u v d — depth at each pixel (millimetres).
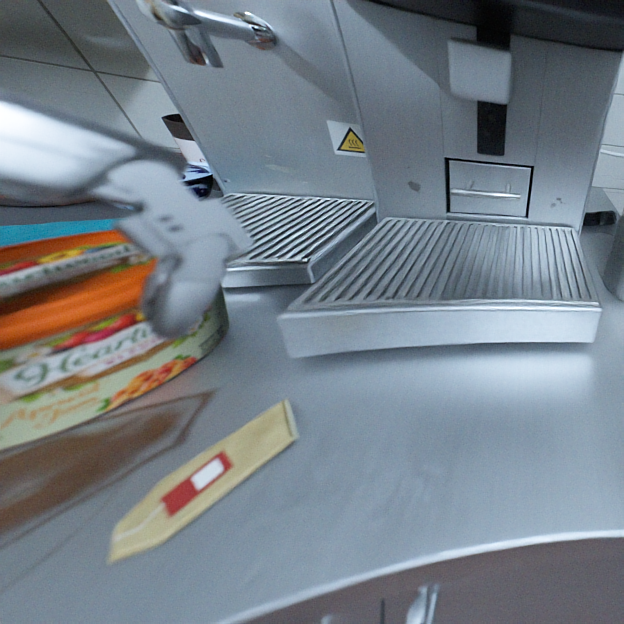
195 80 415
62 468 235
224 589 193
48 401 237
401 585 204
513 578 333
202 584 195
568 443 251
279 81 419
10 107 146
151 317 167
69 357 230
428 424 251
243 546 203
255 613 187
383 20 304
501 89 244
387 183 385
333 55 408
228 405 260
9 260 250
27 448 245
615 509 226
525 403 271
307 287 365
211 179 494
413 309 272
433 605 314
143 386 265
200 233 172
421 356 298
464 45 227
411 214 411
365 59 318
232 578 195
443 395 269
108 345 239
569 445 250
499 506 218
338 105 436
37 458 240
